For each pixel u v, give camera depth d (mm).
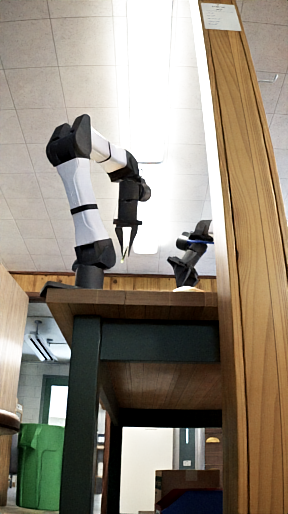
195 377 1430
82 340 889
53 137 1010
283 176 2915
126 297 867
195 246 1583
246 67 986
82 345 884
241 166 836
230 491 609
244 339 673
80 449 786
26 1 1808
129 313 903
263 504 553
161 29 1875
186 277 1520
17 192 3202
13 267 4343
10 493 5040
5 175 3020
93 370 859
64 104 2418
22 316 4080
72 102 2403
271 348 664
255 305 699
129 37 1942
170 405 1983
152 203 3158
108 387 1368
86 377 852
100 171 2962
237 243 754
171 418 2071
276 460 583
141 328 919
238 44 1033
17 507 3405
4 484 3375
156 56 2020
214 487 1599
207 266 4176
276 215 781
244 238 759
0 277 3608
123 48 2061
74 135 953
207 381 1486
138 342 904
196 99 2351
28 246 3943
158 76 2134
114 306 871
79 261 986
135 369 1346
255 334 676
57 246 3925
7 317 3723
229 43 1035
